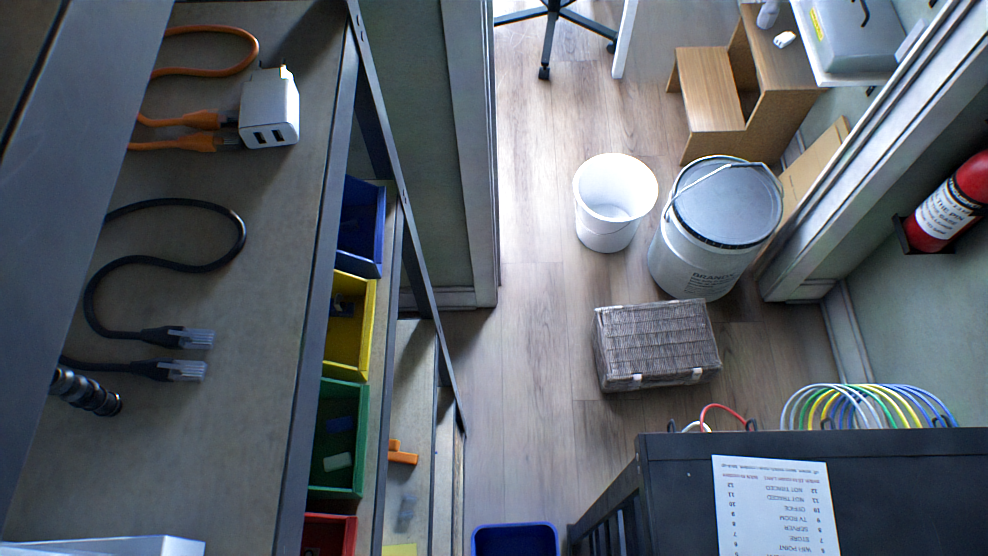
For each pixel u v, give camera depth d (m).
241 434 0.380
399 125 1.351
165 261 0.430
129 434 0.381
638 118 2.547
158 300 0.422
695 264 1.954
